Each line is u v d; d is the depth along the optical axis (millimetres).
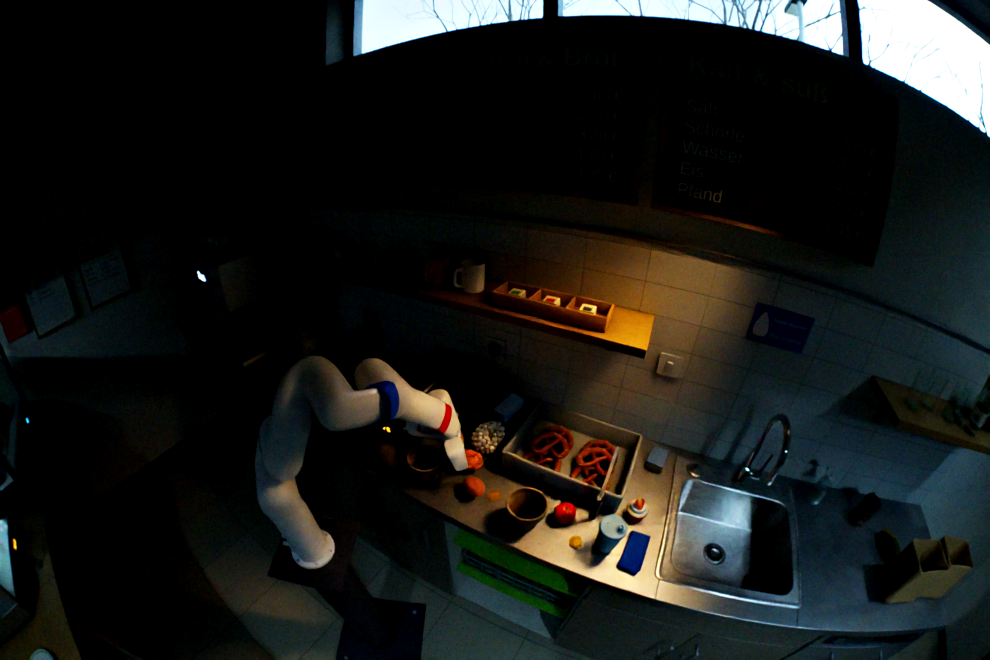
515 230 1158
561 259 1122
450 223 1268
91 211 1187
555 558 831
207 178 1864
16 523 397
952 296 470
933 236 473
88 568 619
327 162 1414
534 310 1005
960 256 418
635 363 1139
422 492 1024
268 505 607
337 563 764
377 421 648
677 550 963
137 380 1681
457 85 1007
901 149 458
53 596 311
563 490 1011
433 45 1002
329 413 563
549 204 1075
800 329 811
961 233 396
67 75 696
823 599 543
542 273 1176
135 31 871
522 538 890
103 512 1340
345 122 1277
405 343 1658
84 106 900
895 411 555
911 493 671
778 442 963
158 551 1292
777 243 779
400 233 1401
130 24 895
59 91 696
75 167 999
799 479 956
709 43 628
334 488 1422
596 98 842
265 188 1780
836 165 585
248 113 1559
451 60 974
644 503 917
